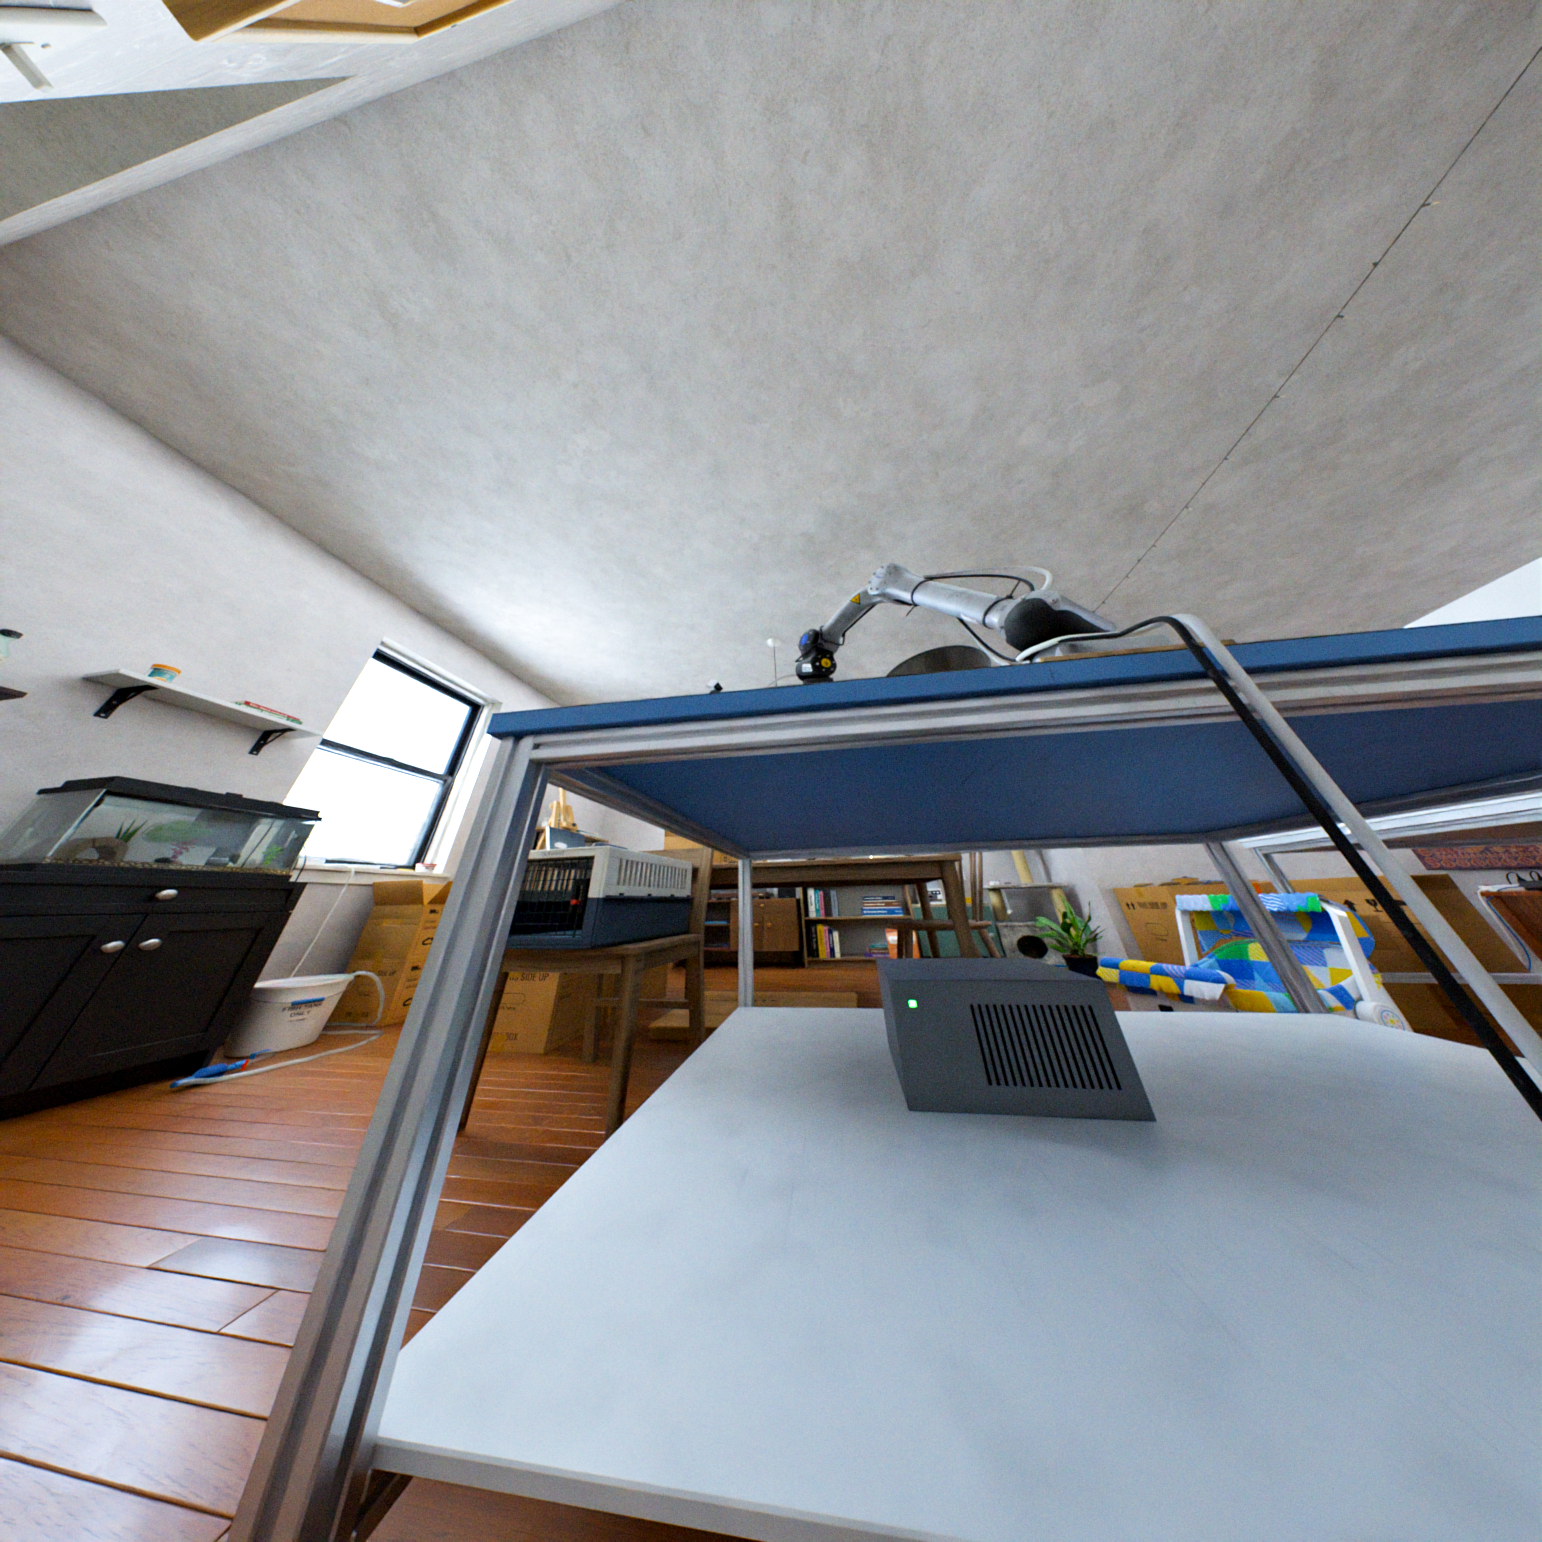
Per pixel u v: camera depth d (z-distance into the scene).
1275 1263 0.302
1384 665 0.299
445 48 0.676
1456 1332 0.253
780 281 1.202
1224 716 0.321
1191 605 2.593
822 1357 0.247
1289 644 0.308
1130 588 2.437
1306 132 0.985
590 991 1.296
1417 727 0.425
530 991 1.408
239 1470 0.344
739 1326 0.266
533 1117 0.913
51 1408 0.390
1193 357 1.393
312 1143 0.830
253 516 1.798
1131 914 2.311
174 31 0.321
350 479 1.724
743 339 1.324
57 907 1.017
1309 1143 0.445
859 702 0.345
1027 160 1.014
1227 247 1.157
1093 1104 0.509
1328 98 0.943
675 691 3.494
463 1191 0.678
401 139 0.967
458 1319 0.275
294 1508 0.185
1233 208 1.092
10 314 1.233
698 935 1.248
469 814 2.647
